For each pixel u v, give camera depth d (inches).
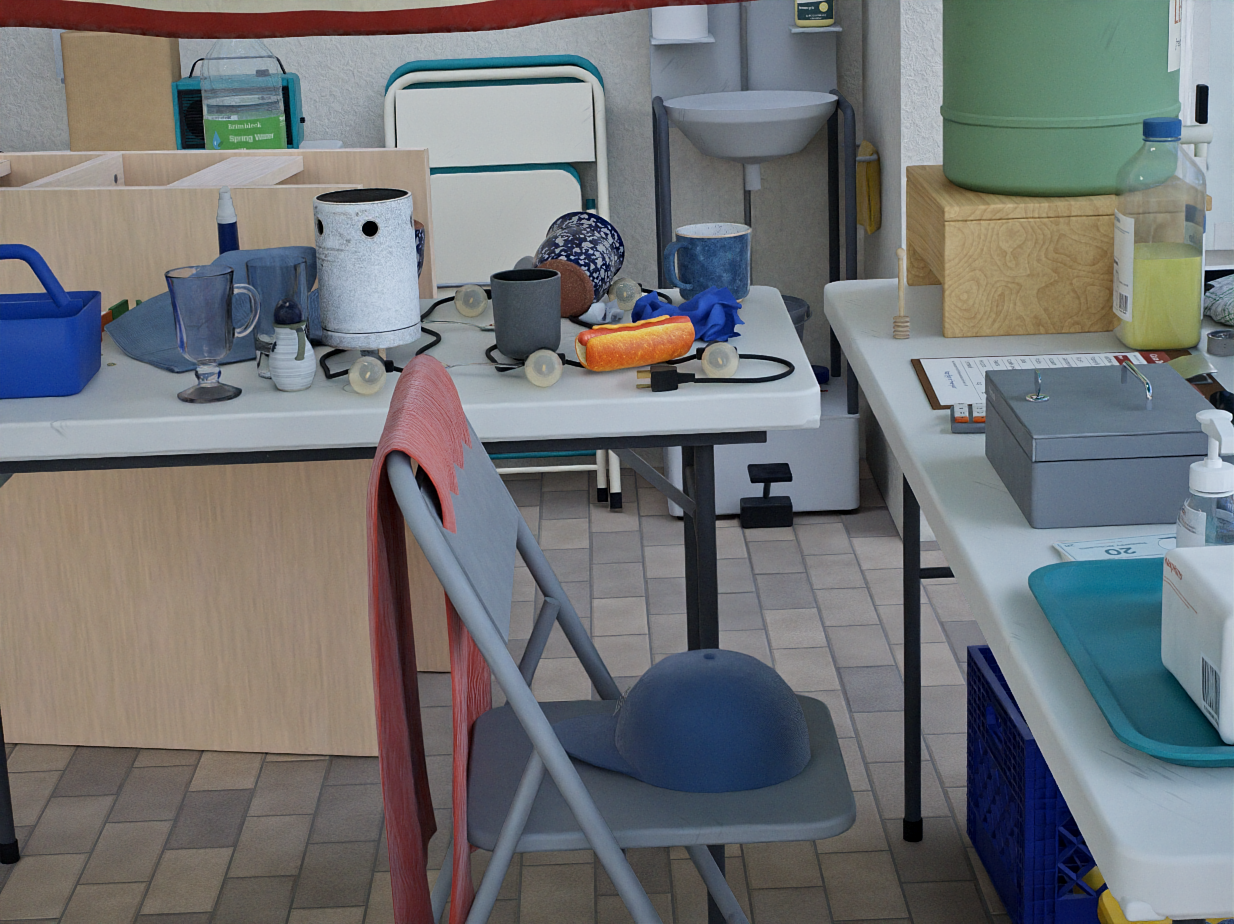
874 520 181.57
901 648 153.98
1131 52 108.98
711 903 112.21
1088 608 73.19
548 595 98.52
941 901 118.47
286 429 102.06
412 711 98.44
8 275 135.14
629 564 173.27
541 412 102.06
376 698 83.90
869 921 116.65
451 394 93.25
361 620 137.02
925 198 115.36
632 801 87.96
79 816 132.69
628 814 86.83
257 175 137.53
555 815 86.99
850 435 181.16
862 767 135.27
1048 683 67.47
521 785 83.86
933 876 121.25
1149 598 73.88
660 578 169.85
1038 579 74.01
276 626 138.12
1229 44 276.11
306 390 105.67
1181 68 278.61
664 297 121.92
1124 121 109.60
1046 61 108.84
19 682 142.27
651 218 193.03
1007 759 114.26
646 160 191.74
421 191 144.13
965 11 110.96
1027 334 111.03
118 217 132.95
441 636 152.00
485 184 186.04
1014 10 108.82
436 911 101.21
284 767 138.47
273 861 125.98
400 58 189.19
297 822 130.78
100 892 123.10
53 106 189.73
